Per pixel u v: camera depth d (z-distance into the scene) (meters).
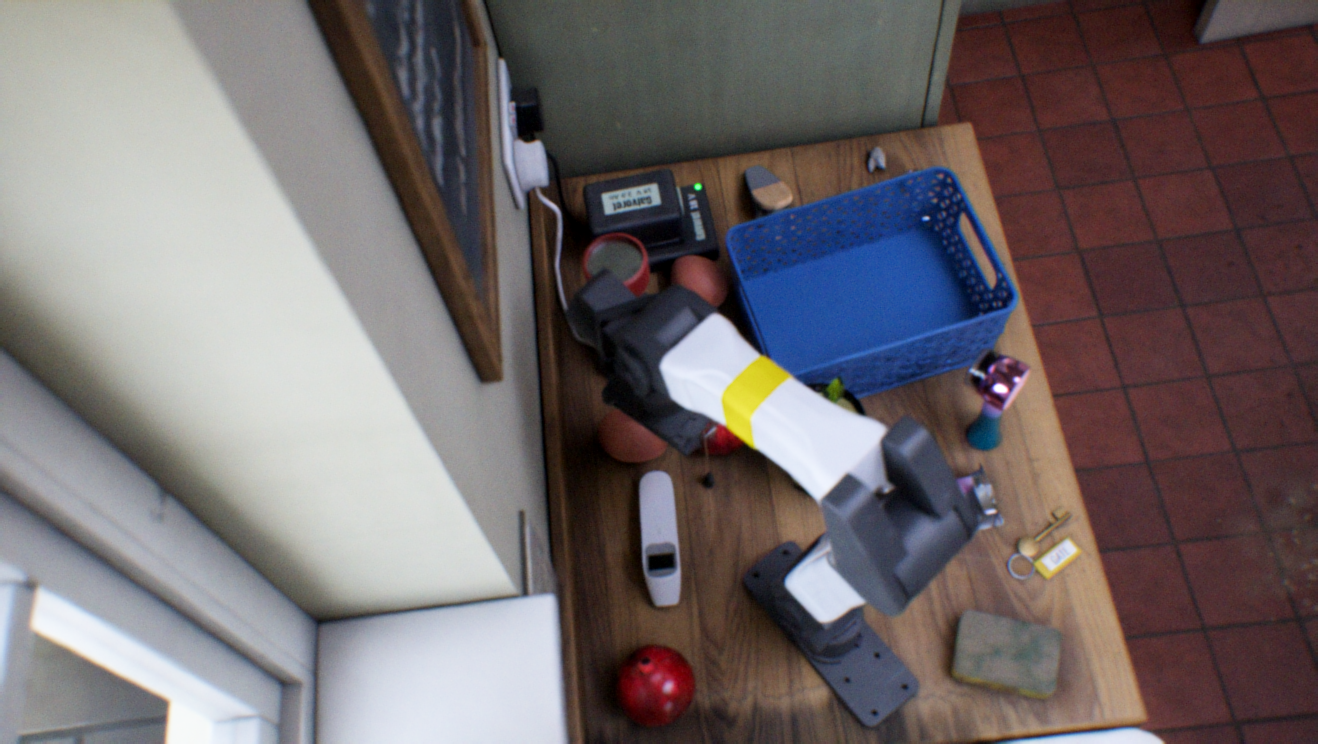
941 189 1.372
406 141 0.692
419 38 0.822
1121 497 2.196
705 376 0.910
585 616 1.261
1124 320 2.365
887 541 0.830
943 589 1.236
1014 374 1.174
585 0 1.287
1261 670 2.030
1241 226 2.438
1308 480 2.177
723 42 1.361
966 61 2.712
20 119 0.459
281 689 0.951
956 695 1.185
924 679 1.195
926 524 0.856
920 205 1.398
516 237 1.295
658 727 1.199
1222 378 2.287
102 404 0.654
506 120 1.276
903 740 1.170
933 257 1.418
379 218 0.682
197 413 0.673
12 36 0.423
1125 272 2.415
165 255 0.542
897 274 1.412
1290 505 2.158
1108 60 2.672
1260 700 2.008
